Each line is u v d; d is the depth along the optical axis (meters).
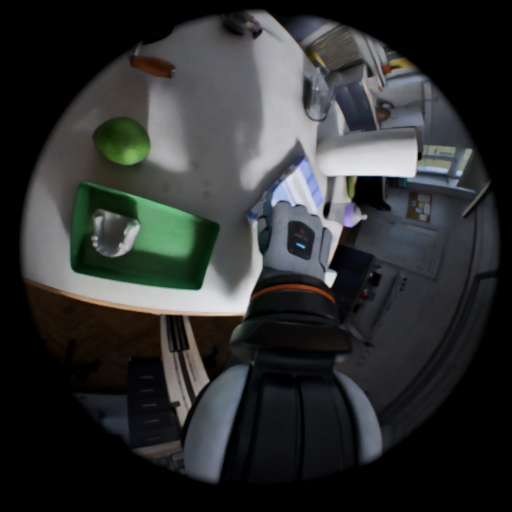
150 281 0.163
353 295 2.169
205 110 0.141
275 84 0.177
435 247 1.447
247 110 0.177
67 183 0.063
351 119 1.084
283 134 0.238
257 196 0.253
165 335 0.456
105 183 0.101
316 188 0.330
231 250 0.256
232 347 0.054
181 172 0.162
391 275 2.104
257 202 0.258
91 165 0.080
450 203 1.198
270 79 0.166
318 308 0.055
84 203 0.084
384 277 2.212
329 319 0.053
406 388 0.978
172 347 0.478
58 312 0.334
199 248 0.215
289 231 0.116
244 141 0.199
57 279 0.072
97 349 0.565
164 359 0.347
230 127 0.175
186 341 0.555
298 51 0.150
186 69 0.089
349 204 0.336
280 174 0.269
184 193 0.176
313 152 0.309
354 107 0.900
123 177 0.115
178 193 0.170
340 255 2.592
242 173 0.220
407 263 1.886
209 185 0.194
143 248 0.159
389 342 1.696
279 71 0.164
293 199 0.298
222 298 0.276
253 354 0.056
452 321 0.869
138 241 0.152
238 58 0.113
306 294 0.061
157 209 0.157
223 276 0.262
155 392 0.615
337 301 2.370
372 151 0.200
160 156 0.136
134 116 0.089
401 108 0.712
